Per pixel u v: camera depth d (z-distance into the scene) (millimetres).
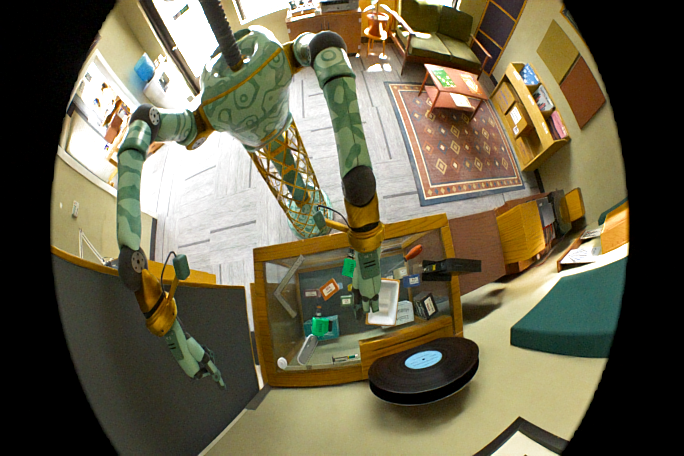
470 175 1670
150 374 145
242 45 340
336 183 1697
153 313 143
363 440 261
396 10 1627
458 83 1465
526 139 1546
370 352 495
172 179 1852
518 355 277
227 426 292
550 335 189
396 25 1916
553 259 752
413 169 1696
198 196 1755
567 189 1012
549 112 977
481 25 1483
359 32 1725
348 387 503
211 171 1813
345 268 571
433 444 191
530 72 1078
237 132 436
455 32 1604
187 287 321
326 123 1851
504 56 1534
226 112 359
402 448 211
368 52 2029
